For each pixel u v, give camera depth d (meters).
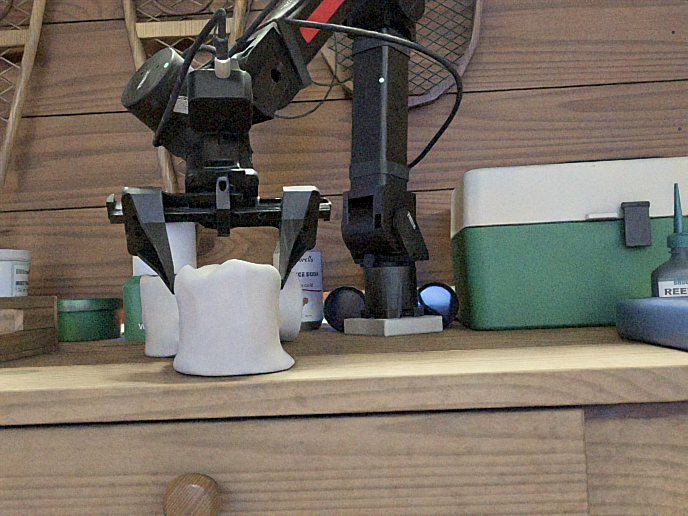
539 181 0.740
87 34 1.027
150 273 0.856
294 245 0.549
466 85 0.997
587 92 0.988
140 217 0.489
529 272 0.736
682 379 0.397
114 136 1.018
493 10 1.000
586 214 0.732
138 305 0.844
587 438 0.428
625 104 0.985
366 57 0.775
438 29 1.002
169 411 0.411
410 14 0.768
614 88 0.987
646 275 0.726
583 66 0.990
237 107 0.493
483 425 0.411
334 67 0.924
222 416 0.409
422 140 0.996
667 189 0.727
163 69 0.535
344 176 0.999
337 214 0.997
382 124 0.749
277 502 0.414
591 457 0.428
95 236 1.013
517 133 0.990
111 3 1.027
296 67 0.636
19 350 0.653
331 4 0.693
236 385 0.409
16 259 0.871
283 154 1.005
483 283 0.740
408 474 0.412
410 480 0.411
